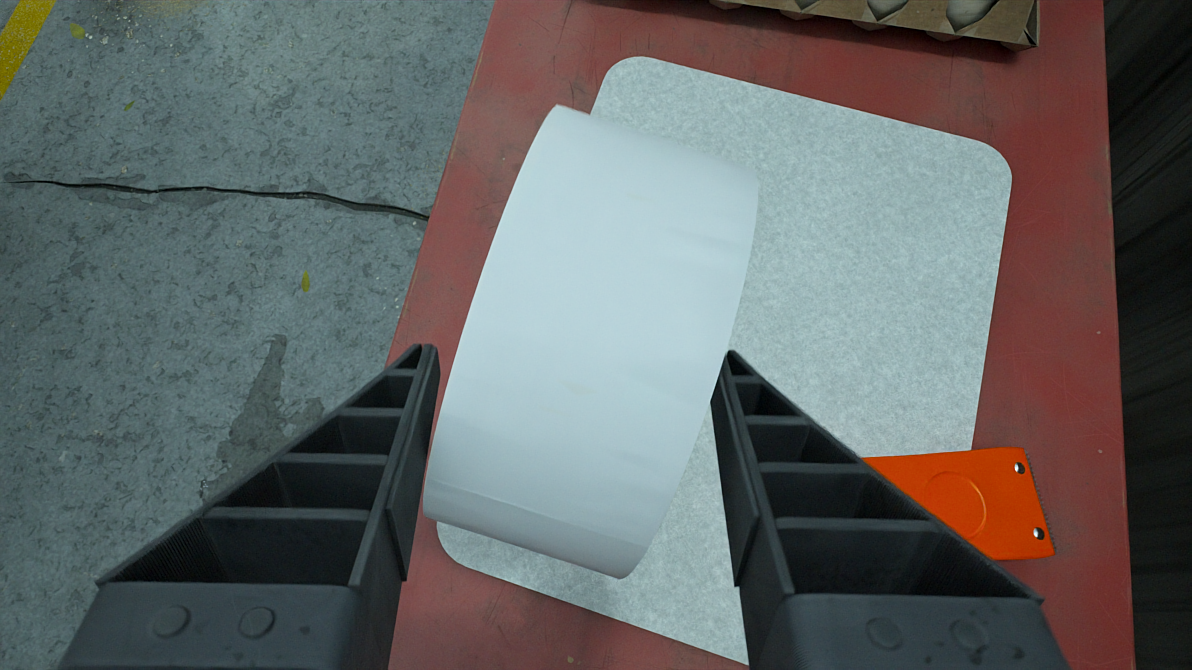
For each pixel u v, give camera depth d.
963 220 0.485
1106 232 0.484
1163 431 0.637
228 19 1.491
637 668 0.398
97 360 1.247
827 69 0.530
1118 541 0.418
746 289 0.470
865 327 0.460
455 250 0.484
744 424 0.143
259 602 0.107
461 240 0.487
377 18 1.488
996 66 0.529
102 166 1.377
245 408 1.216
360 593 0.111
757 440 0.147
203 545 0.123
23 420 1.214
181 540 0.119
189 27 1.485
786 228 0.484
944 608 0.109
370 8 1.497
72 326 1.269
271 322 1.267
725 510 0.147
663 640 0.403
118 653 0.101
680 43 0.539
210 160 1.379
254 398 1.221
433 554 0.419
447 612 0.409
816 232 0.483
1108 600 0.407
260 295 1.284
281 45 1.468
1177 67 0.817
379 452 0.150
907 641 0.105
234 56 1.460
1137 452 0.682
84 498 1.169
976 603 0.109
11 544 1.147
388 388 0.156
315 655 0.102
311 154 1.381
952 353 0.454
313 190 1.355
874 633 0.105
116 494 1.171
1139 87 0.866
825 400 0.444
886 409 0.442
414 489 0.142
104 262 1.310
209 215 1.339
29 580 1.128
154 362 1.245
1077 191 0.494
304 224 1.331
